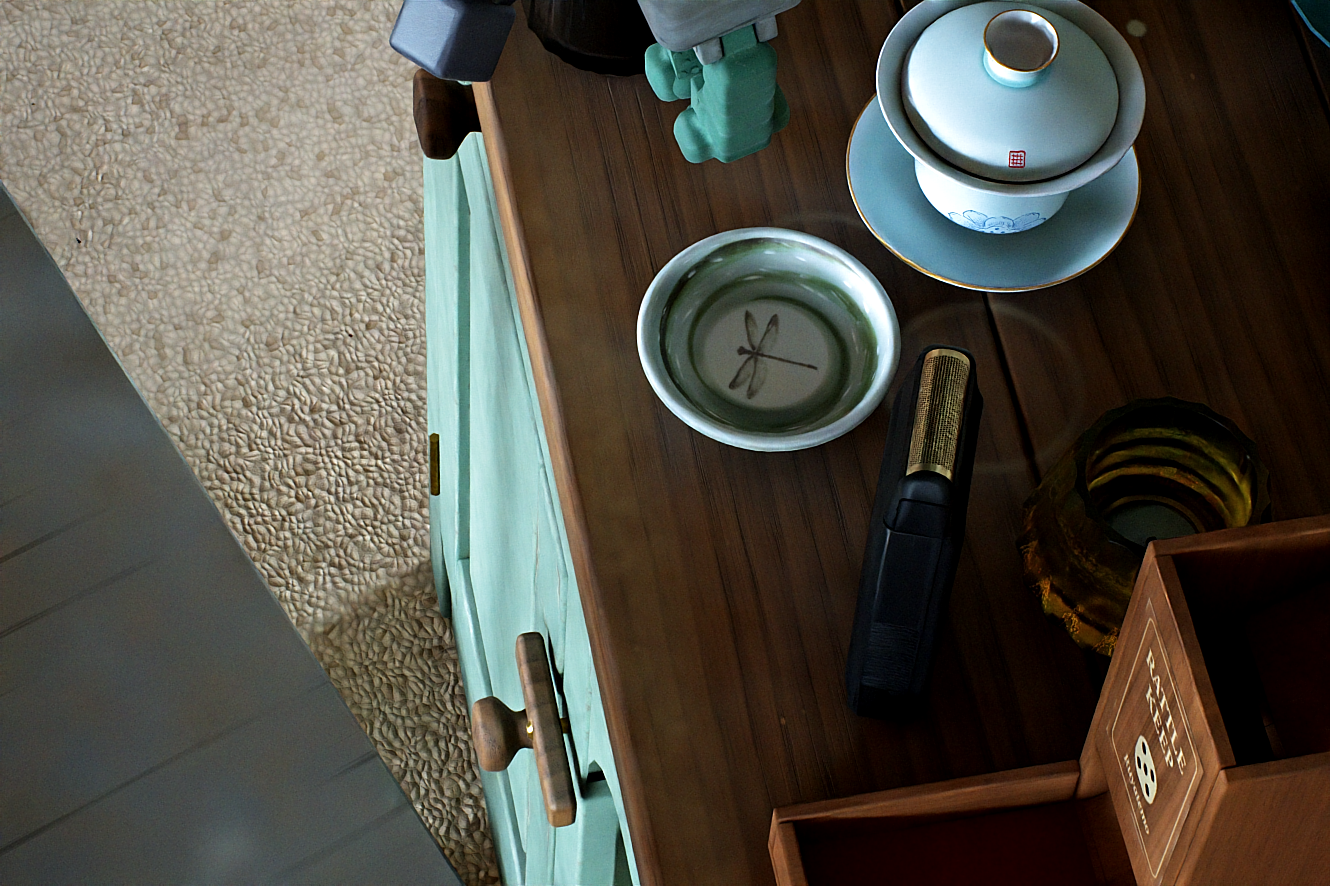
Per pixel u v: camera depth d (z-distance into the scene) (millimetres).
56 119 2425
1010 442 1269
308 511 2264
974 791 1161
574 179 1323
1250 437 1276
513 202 1317
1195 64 1370
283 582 2234
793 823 1154
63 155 2409
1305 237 1327
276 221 2388
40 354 1291
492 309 1632
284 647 1229
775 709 1204
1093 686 1217
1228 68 1370
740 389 1265
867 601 1141
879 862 1167
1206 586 1070
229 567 1246
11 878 1176
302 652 1229
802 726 1201
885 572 1120
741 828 1179
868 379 1262
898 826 1172
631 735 1196
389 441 2296
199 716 1213
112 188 2395
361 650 2210
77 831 1187
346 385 2318
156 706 1214
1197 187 1337
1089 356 1292
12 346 1292
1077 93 1256
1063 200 1294
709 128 1084
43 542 1247
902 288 1304
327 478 2278
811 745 1198
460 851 2138
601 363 1279
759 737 1198
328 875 1183
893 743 1200
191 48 2465
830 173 1331
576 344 1283
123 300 2346
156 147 2416
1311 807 1031
